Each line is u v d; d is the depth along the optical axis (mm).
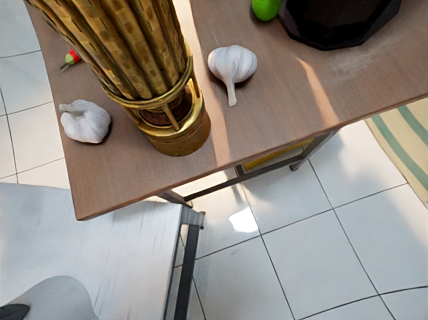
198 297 952
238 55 307
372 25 356
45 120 1208
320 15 335
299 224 995
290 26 367
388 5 362
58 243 505
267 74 359
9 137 1195
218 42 380
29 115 1221
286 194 1030
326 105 339
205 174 330
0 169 1154
